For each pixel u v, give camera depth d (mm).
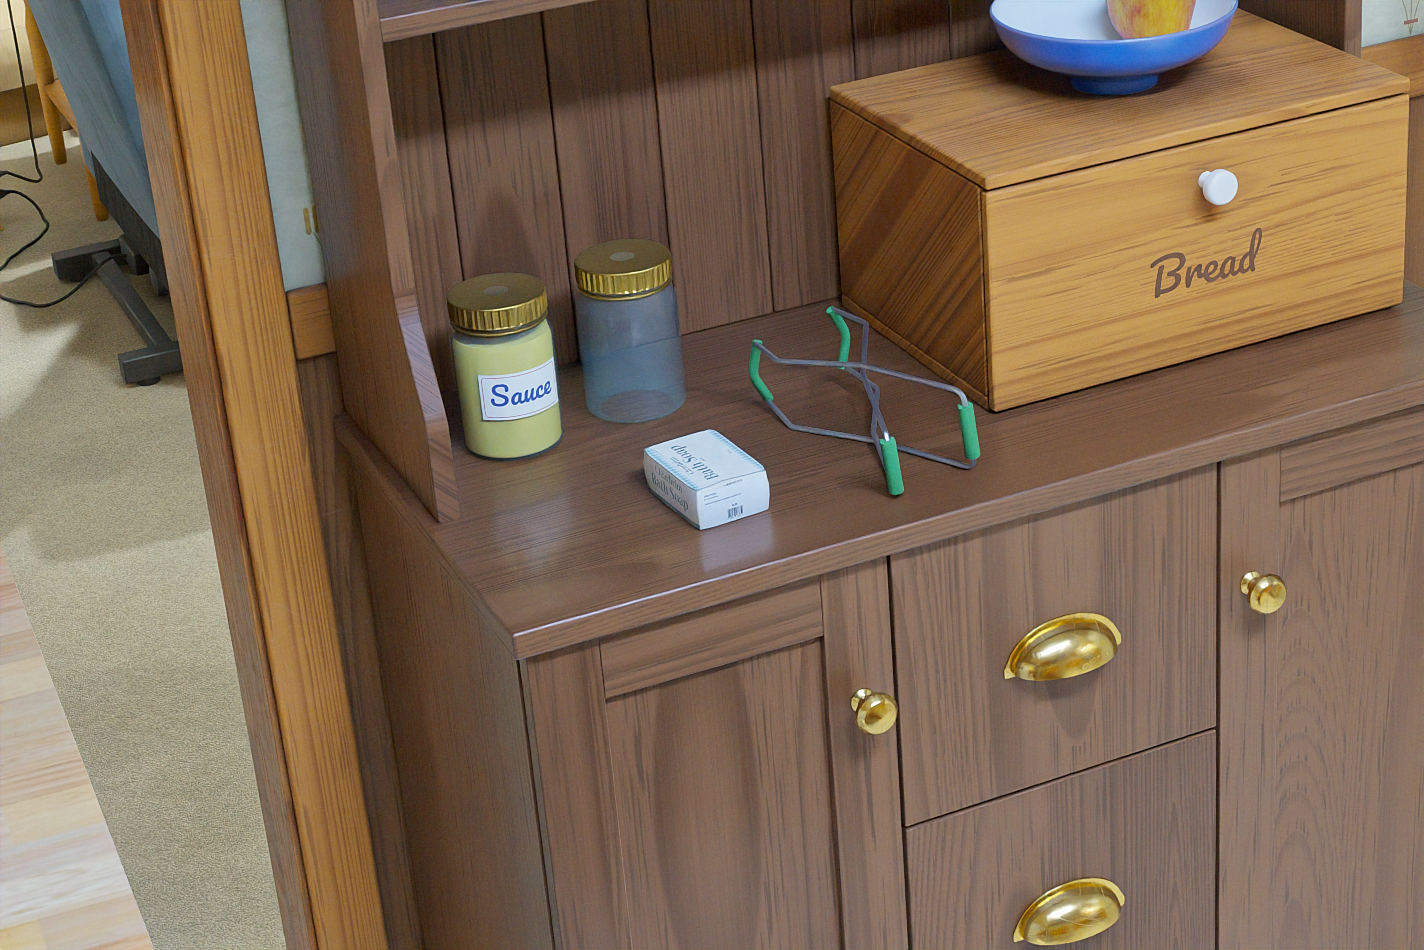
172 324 4671
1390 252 2242
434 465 2024
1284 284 2208
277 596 2282
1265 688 2210
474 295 2104
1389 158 2205
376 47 1926
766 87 2275
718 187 2292
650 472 2053
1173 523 2105
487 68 2166
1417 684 2292
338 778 2373
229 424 2213
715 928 2078
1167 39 2117
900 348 2273
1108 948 2247
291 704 2326
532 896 2054
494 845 2127
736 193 2301
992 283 2090
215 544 2385
